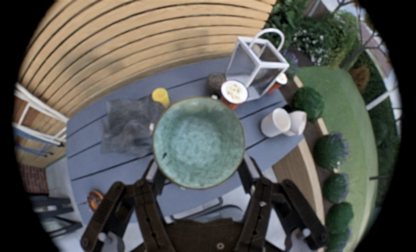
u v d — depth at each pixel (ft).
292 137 1.394
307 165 1.789
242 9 1.175
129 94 1.337
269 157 1.261
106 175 0.954
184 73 1.537
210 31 1.469
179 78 1.498
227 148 0.406
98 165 0.970
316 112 1.784
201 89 1.470
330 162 1.471
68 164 0.834
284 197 0.198
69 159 0.866
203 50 1.815
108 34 0.791
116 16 0.659
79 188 0.775
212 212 2.298
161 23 1.061
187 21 1.181
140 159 1.094
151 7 0.793
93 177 0.899
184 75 1.524
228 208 2.327
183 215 2.337
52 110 0.730
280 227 2.299
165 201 0.979
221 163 0.385
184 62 1.909
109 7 0.505
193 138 0.453
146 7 0.763
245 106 1.460
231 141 0.386
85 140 1.029
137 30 0.987
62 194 1.483
